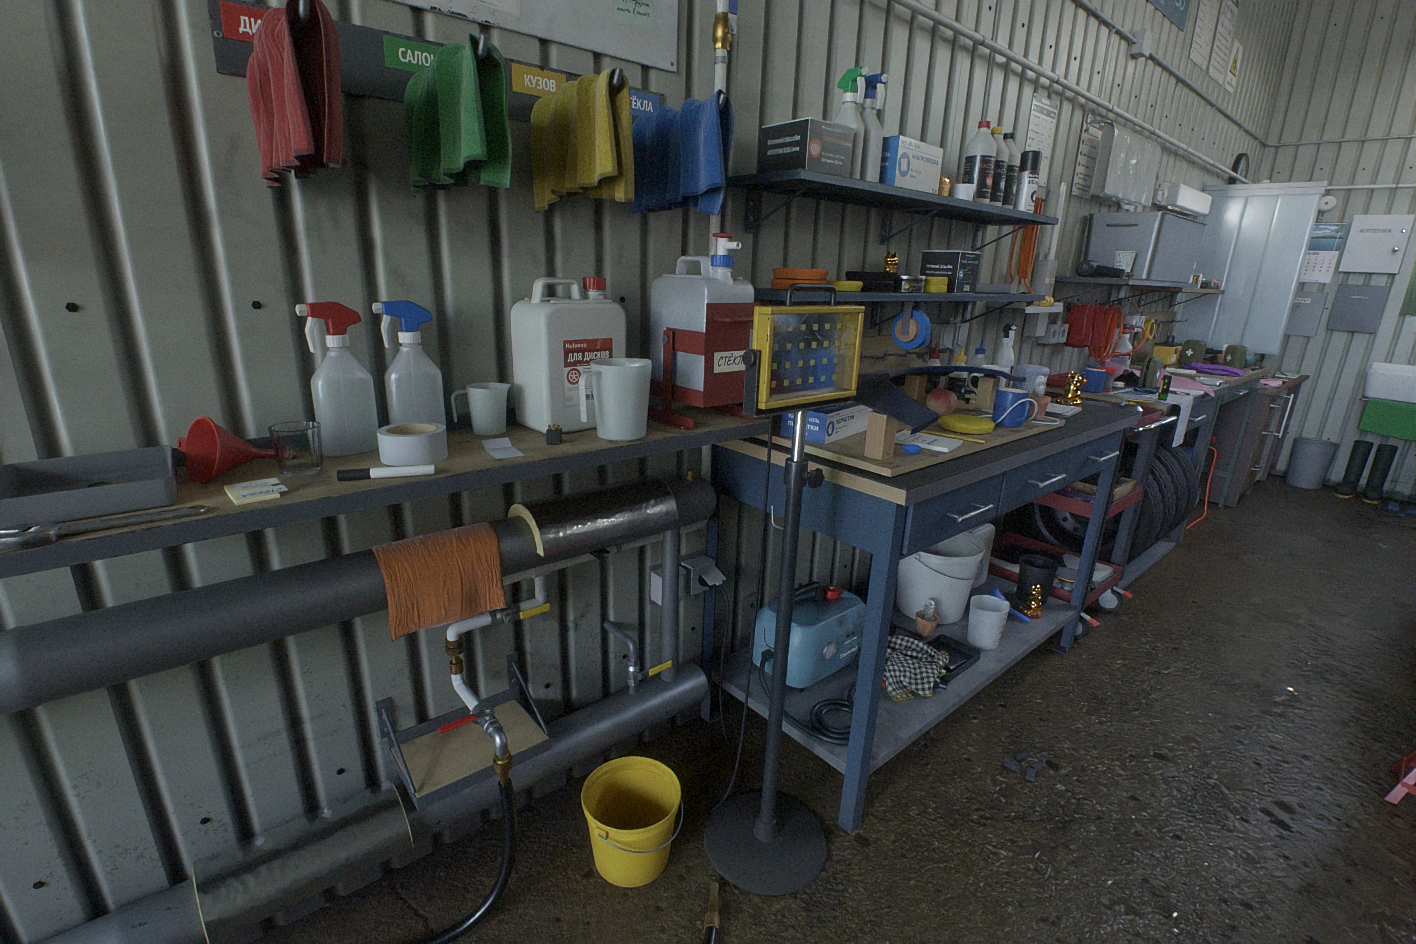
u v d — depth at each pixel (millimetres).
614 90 1058
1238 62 3658
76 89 825
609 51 1259
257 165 963
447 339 1223
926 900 1402
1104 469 2188
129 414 940
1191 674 2250
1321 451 4339
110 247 888
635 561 1655
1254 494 4276
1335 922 1351
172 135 891
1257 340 4710
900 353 2141
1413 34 3831
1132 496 2449
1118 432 2072
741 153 1539
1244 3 3505
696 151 1195
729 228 1576
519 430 1274
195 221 939
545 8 1161
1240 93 3826
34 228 826
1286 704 2092
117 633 875
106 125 845
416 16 1054
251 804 1196
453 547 1169
